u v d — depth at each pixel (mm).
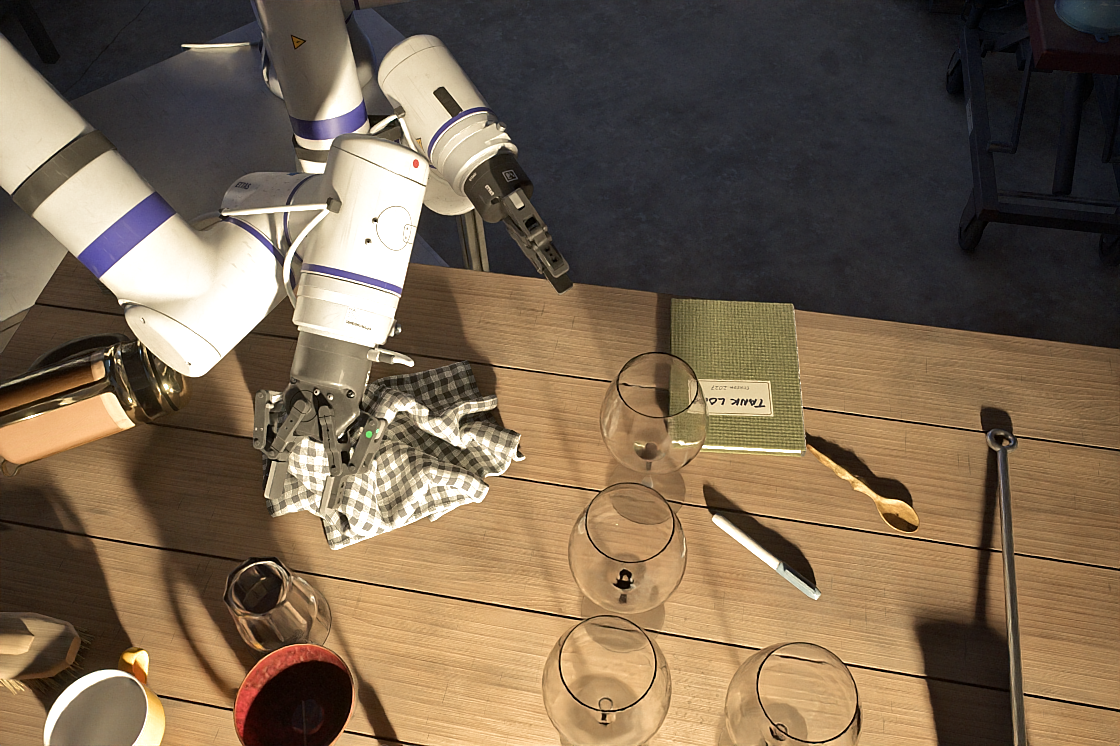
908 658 914
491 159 1092
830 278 2316
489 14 2998
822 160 2561
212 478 1055
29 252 1402
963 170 2522
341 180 871
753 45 2864
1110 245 2255
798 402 1071
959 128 2619
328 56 1102
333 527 1011
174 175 1491
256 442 911
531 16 2985
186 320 870
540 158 2600
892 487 1023
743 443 1042
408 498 997
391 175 874
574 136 2648
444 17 2996
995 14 2917
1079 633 923
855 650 920
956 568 966
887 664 912
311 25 1071
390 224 879
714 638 932
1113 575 957
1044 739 867
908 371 1111
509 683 912
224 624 956
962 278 2303
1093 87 2702
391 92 1140
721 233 2415
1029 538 983
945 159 2548
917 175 2516
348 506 970
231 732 893
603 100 2735
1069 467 1030
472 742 881
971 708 885
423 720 894
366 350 897
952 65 2639
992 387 1094
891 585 958
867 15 2934
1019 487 1018
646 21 2951
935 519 999
